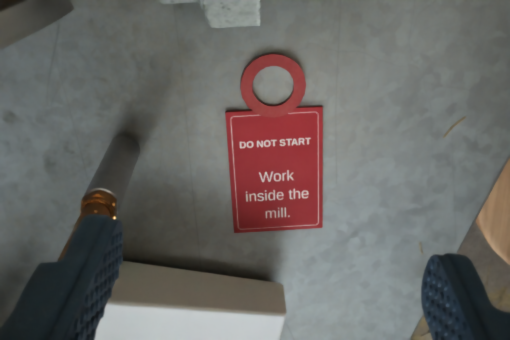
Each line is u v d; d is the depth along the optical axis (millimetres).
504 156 311
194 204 317
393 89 293
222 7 215
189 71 286
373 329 357
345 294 345
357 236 329
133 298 298
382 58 287
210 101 293
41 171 306
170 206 317
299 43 282
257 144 301
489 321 141
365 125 301
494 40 285
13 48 278
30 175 306
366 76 290
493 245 708
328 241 329
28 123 294
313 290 343
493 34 283
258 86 290
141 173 308
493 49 287
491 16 280
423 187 317
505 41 285
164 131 299
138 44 280
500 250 710
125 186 260
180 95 291
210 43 281
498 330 138
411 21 279
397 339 361
